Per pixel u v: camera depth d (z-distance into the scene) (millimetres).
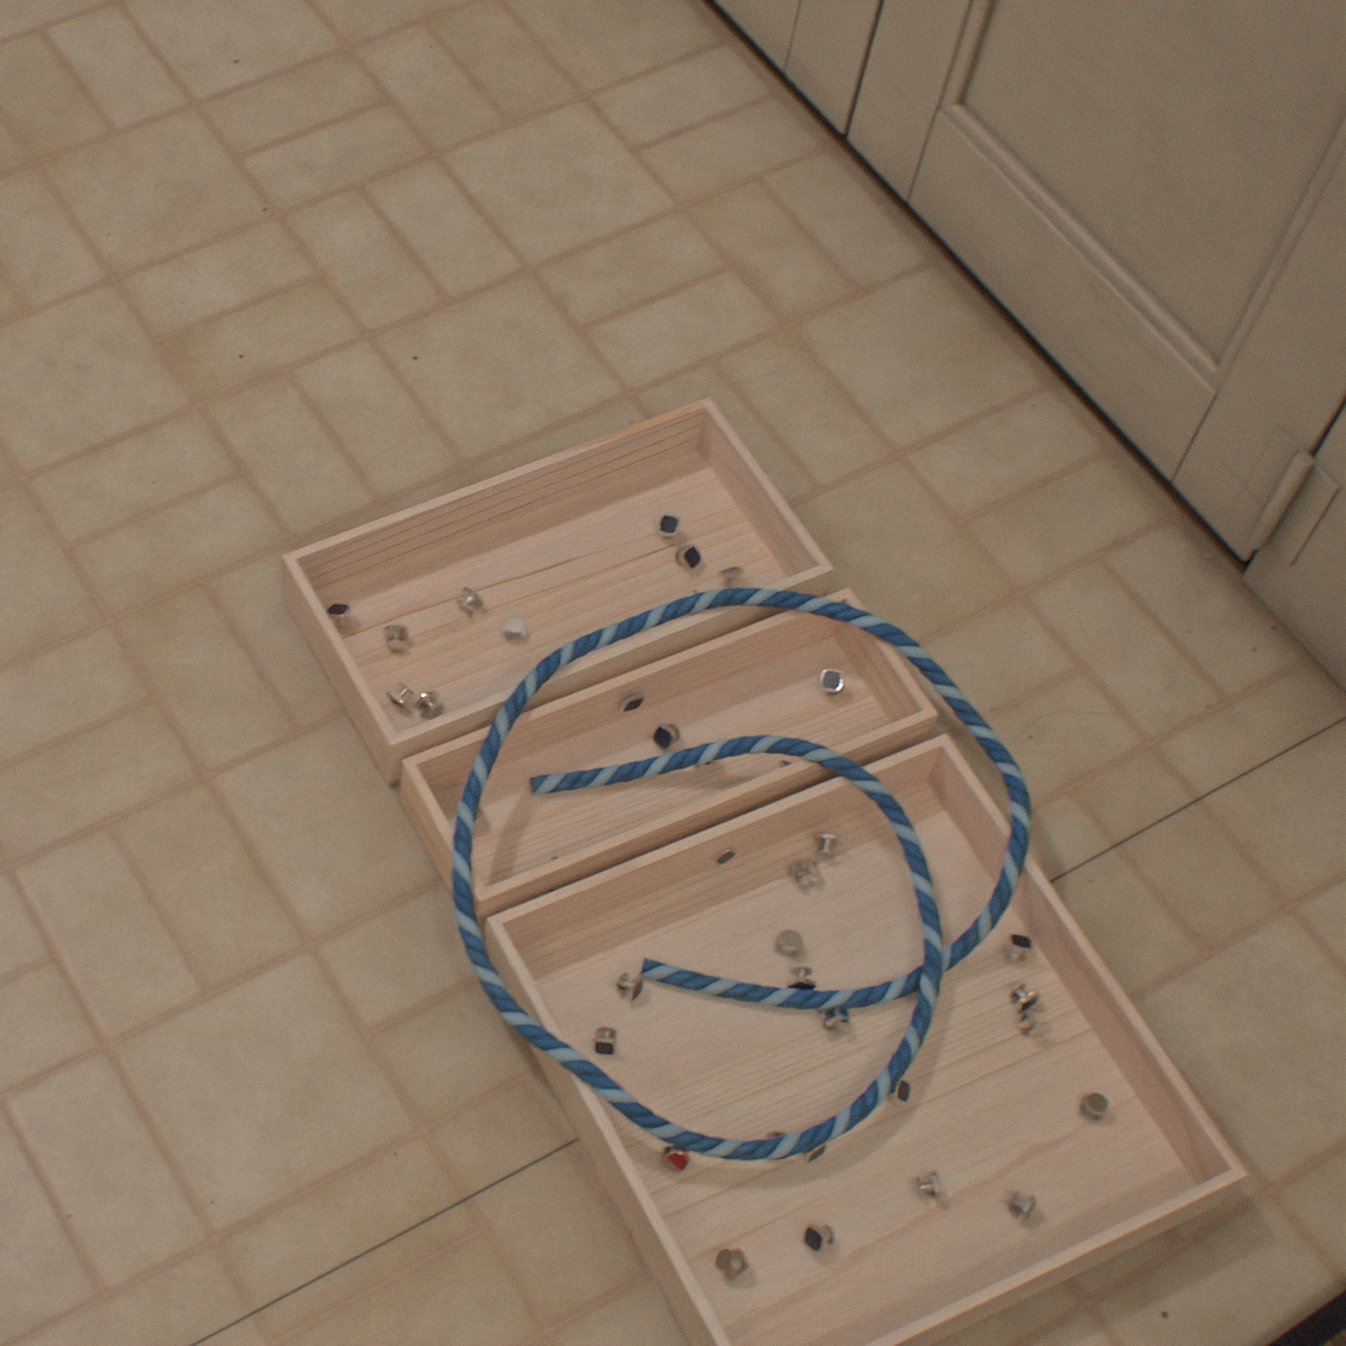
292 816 1069
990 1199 970
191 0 1369
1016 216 1191
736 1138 983
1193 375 1119
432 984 1024
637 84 1338
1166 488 1183
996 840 1036
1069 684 1118
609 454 1153
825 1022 1003
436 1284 950
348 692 1081
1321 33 963
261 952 1030
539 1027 965
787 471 1185
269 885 1049
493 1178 975
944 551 1160
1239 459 1114
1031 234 1186
